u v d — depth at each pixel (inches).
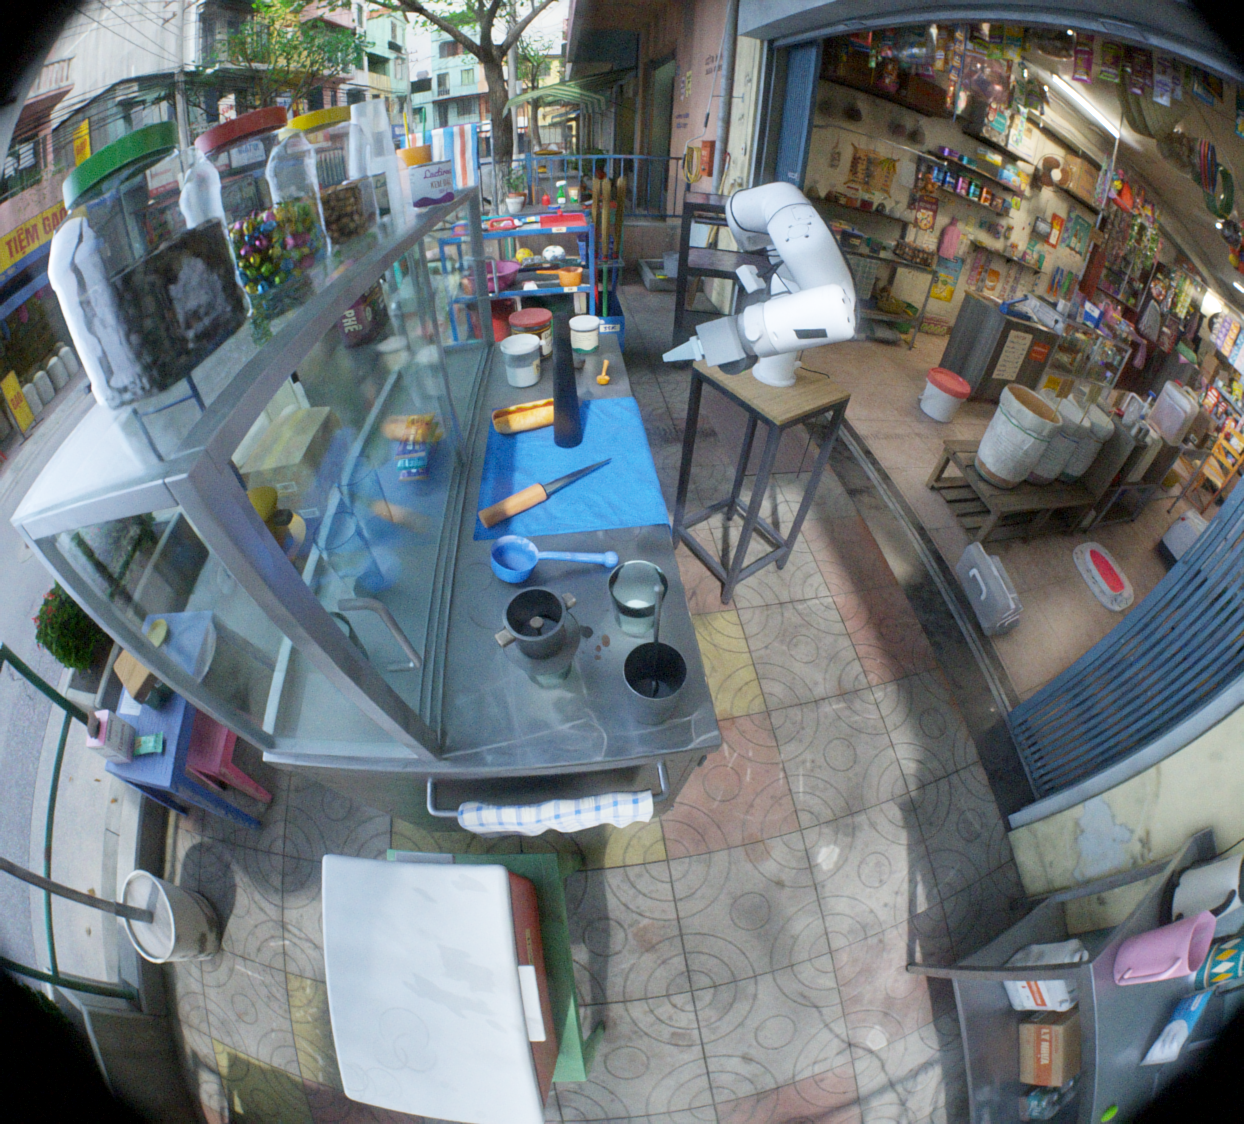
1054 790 40.46
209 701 14.16
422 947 16.24
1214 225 50.22
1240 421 79.86
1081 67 18.84
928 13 29.31
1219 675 18.76
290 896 33.80
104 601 8.92
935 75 73.58
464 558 28.19
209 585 55.18
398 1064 10.80
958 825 43.03
